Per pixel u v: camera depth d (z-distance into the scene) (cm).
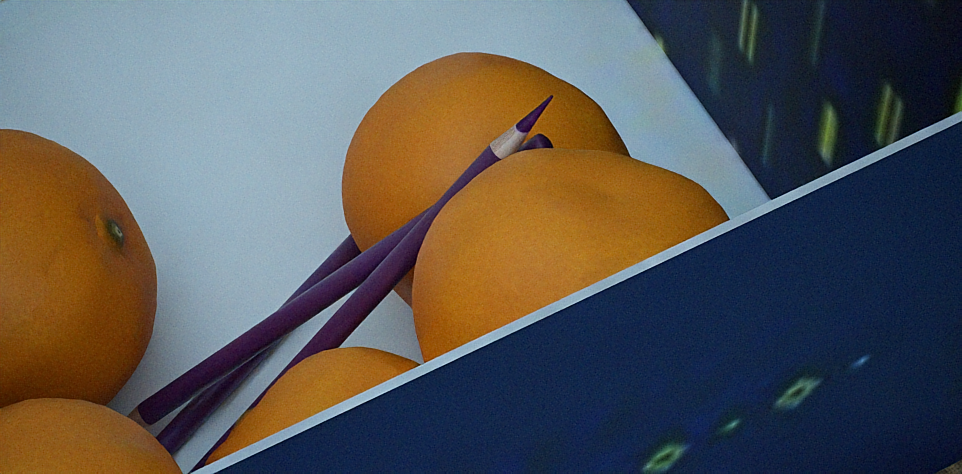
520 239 36.9
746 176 48.2
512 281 36.7
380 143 43.0
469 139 42.0
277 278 47.1
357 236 43.7
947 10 37.3
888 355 38.9
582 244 36.7
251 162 48.7
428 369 31.5
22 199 41.6
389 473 33.2
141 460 36.1
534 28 50.4
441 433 33.0
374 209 42.7
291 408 38.8
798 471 41.0
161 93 49.7
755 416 38.1
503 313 36.7
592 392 34.4
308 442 31.3
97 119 49.4
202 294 46.9
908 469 43.6
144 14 50.9
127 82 49.9
